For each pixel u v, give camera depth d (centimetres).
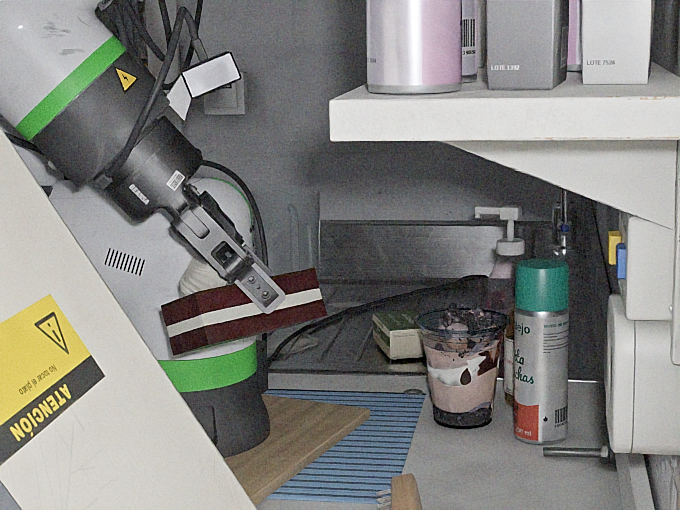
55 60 86.3
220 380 110.8
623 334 68.4
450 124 53.4
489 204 242.6
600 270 162.5
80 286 50.7
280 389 134.4
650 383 68.3
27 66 86.1
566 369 115.3
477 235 231.6
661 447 69.4
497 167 240.9
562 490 105.0
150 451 48.3
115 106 87.9
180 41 246.3
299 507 102.8
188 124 249.7
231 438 111.5
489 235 231.2
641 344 68.1
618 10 58.3
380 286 185.3
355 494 105.1
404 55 54.7
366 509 102.1
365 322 164.6
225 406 111.5
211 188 110.2
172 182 90.5
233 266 88.9
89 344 48.7
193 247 92.1
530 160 66.6
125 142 88.2
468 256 232.5
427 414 125.2
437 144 241.9
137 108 88.7
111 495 44.0
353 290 183.2
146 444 48.3
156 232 107.4
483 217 243.4
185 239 92.5
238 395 112.5
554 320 113.2
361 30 239.8
